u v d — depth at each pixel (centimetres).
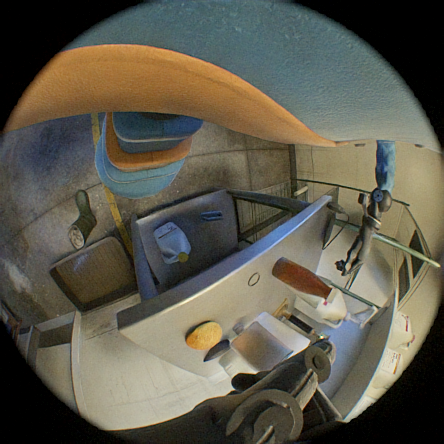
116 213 81.4
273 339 22.7
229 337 30.9
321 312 42.1
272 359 18.9
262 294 31.7
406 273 30.4
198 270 104.0
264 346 22.0
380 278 53.8
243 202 141.1
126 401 20.1
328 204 42.8
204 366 31.2
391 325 15.7
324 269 84.4
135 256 38.2
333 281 72.4
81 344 43.3
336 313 38.3
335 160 116.0
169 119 20.6
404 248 24.5
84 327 57.4
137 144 23.8
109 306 80.5
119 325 14.4
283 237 29.2
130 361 44.2
